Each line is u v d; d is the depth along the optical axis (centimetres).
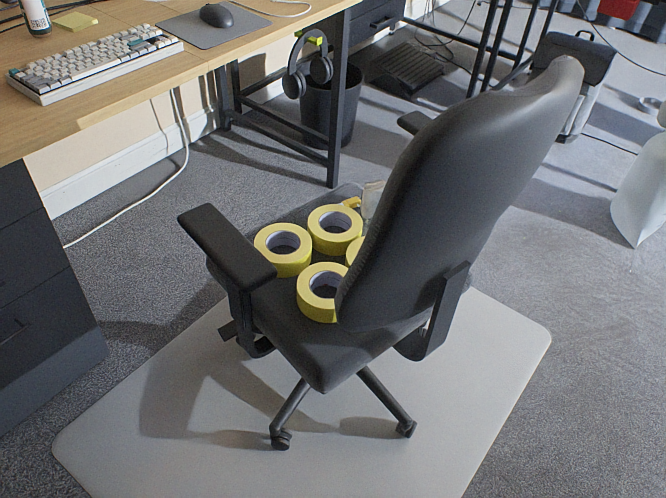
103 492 125.9
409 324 113.8
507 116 62.3
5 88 109.4
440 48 307.3
